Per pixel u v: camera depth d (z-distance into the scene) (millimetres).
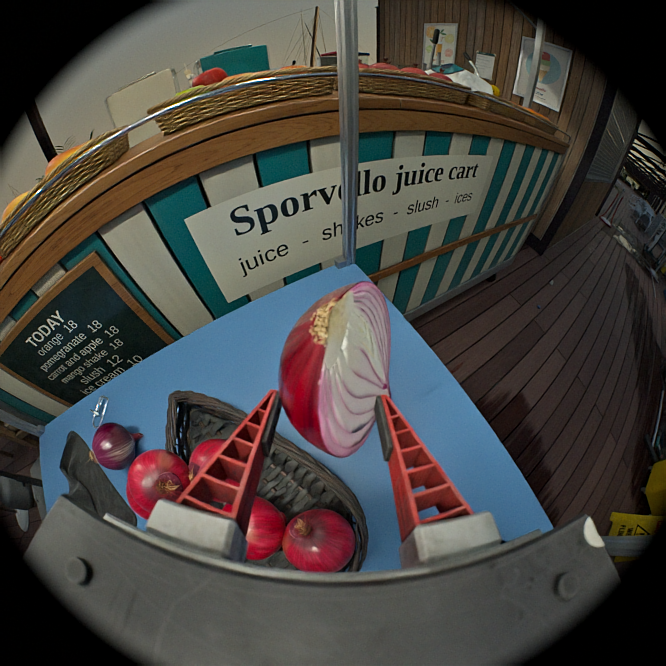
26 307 221
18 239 168
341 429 89
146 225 311
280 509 258
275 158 344
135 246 324
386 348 127
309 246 546
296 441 314
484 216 796
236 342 400
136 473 174
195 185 311
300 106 274
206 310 531
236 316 429
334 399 85
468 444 295
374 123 349
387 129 369
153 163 244
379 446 305
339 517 213
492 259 1182
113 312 371
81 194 192
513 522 221
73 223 212
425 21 958
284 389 91
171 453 218
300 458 254
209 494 64
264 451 82
